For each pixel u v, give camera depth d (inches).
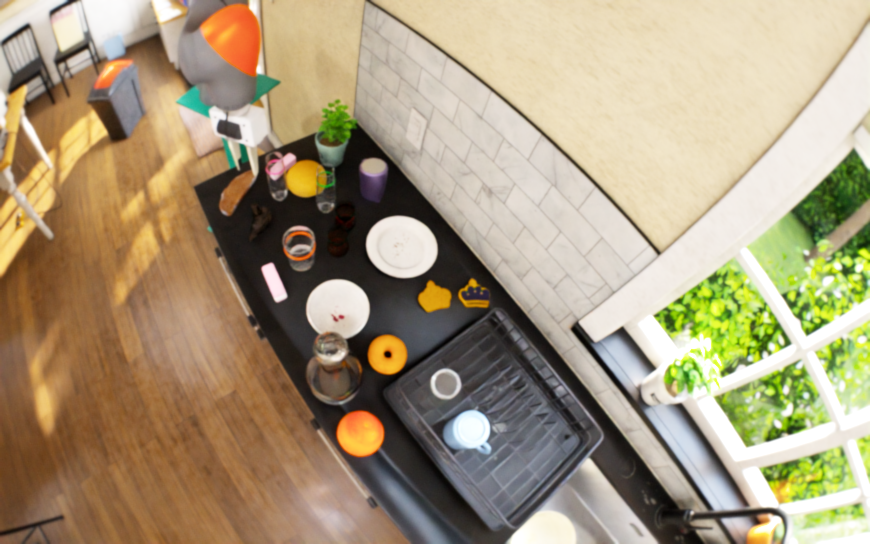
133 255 71.19
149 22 111.04
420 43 34.07
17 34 63.63
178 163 86.11
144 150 86.18
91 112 90.05
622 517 34.77
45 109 87.35
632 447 35.49
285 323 35.89
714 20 13.91
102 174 79.55
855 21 6.67
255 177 43.44
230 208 40.38
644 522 31.43
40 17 68.91
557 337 39.07
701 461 29.26
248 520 51.97
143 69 104.33
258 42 22.43
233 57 21.51
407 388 34.97
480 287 41.81
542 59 25.17
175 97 98.67
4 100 47.22
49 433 46.58
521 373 37.80
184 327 66.72
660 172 22.08
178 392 60.23
